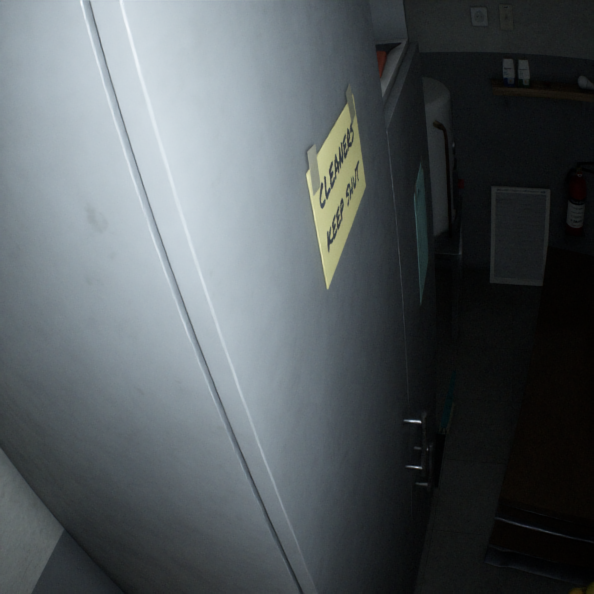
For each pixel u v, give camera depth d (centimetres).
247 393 27.6
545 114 207.8
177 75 19.8
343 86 42.7
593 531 133.4
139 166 20.3
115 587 84.0
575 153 211.1
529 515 148.0
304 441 36.6
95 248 24.2
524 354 221.0
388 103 68.2
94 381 32.8
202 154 22.2
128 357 28.9
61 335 31.1
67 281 27.0
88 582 76.8
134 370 29.5
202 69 21.6
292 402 34.0
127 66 17.5
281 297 31.5
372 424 59.2
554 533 125.5
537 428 142.1
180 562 51.6
